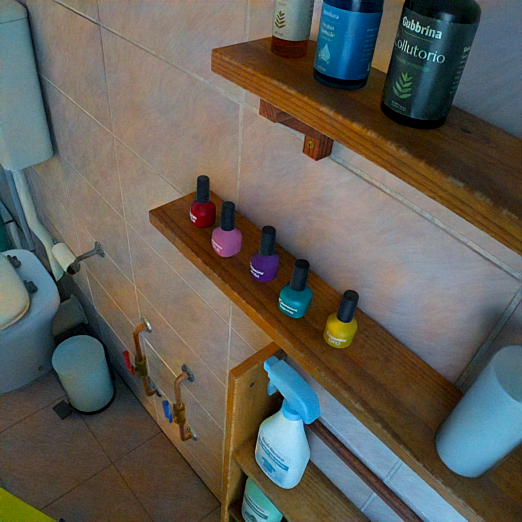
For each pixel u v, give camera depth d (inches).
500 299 14.72
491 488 14.96
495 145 11.50
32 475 57.65
